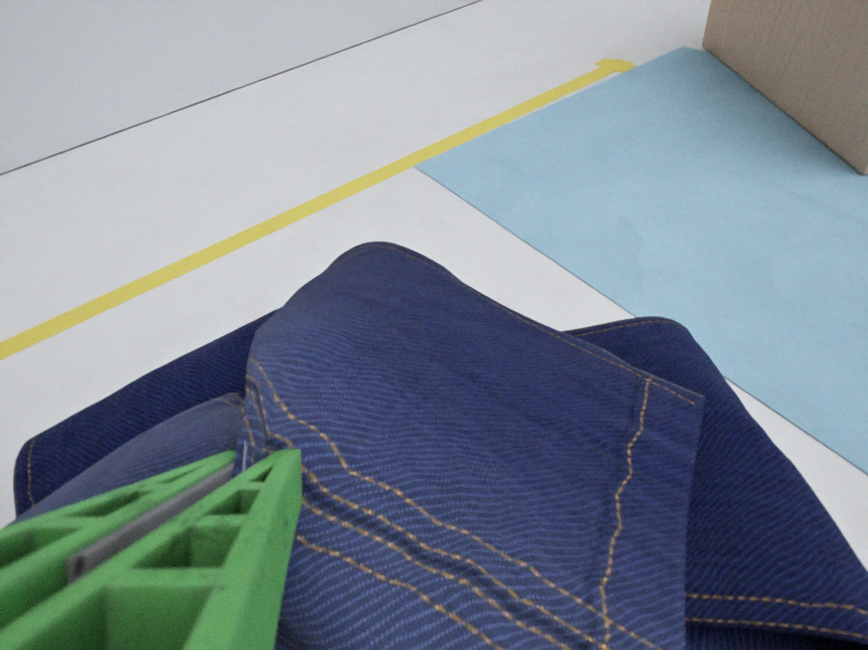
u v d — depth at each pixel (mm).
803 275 245
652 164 324
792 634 148
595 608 102
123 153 430
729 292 243
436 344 149
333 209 334
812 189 288
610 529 121
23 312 300
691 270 256
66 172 419
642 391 163
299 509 95
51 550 50
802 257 253
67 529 57
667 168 319
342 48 535
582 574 108
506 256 282
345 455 107
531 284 264
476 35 519
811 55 315
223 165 394
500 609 96
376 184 349
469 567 100
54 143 440
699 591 149
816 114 317
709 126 346
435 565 98
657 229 281
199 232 335
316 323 131
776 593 140
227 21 466
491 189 327
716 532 155
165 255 322
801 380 207
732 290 244
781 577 141
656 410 158
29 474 199
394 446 114
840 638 129
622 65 429
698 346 202
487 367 151
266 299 281
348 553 95
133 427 206
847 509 172
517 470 124
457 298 179
